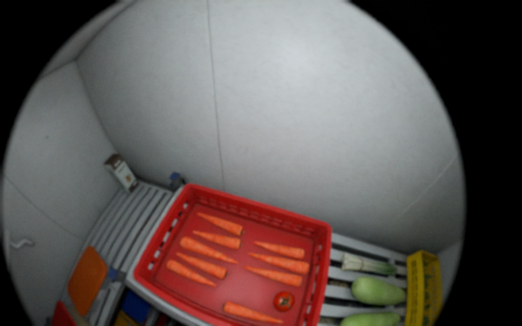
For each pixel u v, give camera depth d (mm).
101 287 350
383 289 225
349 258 322
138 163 632
